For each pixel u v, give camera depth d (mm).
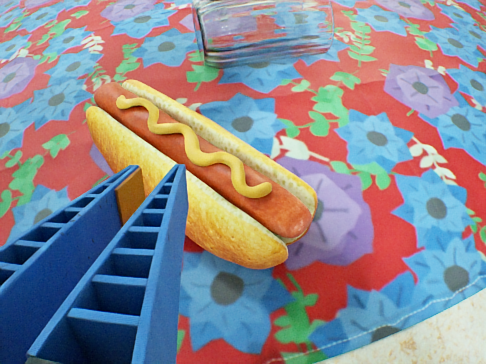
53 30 356
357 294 173
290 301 173
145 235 81
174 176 124
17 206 212
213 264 187
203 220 160
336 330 162
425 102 255
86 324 51
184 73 282
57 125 256
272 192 151
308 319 167
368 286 175
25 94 285
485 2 399
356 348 156
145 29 332
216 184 162
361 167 220
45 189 220
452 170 215
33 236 80
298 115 248
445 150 226
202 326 167
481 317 157
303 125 242
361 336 159
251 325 167
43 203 213
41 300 67
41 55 324
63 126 254
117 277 62
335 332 162
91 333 51
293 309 170
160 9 357
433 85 268
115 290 61
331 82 267
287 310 170
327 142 232
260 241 147
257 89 264
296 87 264
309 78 272
